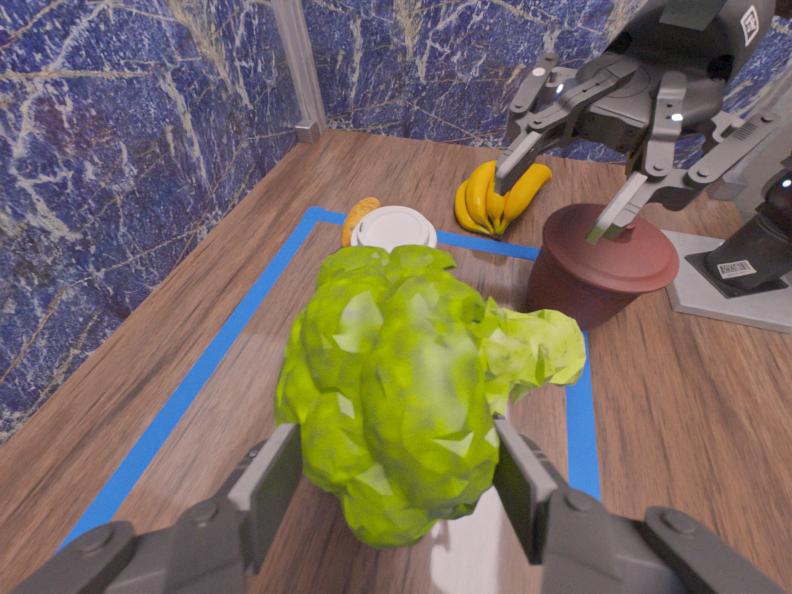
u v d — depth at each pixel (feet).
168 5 1.230
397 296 0.313
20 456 1.006
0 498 0.936
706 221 1.662
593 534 0.202
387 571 0.822
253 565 0.248
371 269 0.384
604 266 0.882
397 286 0.331
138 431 1.049
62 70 0.974
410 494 0.292
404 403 0.262
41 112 0.949
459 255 1.535
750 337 1.230
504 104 1.924
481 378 0.281
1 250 0.929
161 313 1.348
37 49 0.913
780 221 1.116
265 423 1.059
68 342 1.146
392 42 1.831
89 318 1.196
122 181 1.206
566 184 1.891
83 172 1.081
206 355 1.219
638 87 0.587
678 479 0.939
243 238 1.637
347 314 0.322
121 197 1.215
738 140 0.499
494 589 0.797
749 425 1.029
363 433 0.313
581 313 1.024
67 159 1.032
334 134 2.336
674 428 1.028
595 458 0.977
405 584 0.805
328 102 2.234
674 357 1.183
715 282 1.318
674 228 1.632
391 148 2.193
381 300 0.326
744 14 0.520
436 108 2.057
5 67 0.861
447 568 0.823
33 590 0.168
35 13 0.893
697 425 1.032
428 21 1.706
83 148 1.067
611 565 0.181
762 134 0.494
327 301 0.338
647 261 0.886
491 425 0.280
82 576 0.175
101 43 1.053
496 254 1.535
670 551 0.193
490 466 0.289
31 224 0.981
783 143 4.233
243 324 1.305
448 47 1.774
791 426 1.025
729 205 1.742
